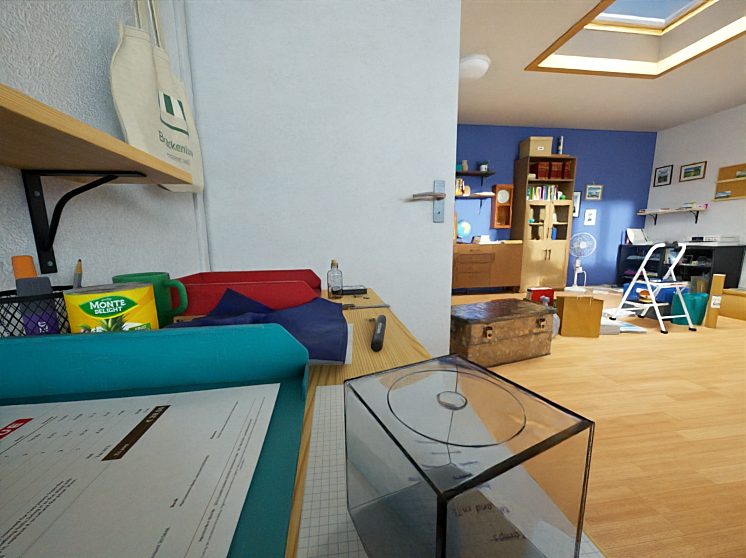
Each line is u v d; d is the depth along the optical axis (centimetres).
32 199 39.7
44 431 22.2
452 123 101.4
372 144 98.9
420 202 104.2
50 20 43.7
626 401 150.6
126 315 30.4
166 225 73.2
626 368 187.9
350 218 101.7
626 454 114.1
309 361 31.8
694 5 261.0
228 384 29.5
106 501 16.1
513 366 193.1
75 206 47.0
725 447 117.1
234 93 90.9
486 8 210.0
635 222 486.9
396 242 105.3
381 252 105.1
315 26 91.0
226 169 93.9
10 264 37.1
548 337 208.6
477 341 185.1
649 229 483.1
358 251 103.9
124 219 58.2
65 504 15.9
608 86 322.0
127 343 28.1
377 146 99.2
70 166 37.5
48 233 40.9
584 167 459.2
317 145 96.5
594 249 484.4
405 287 108.4
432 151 102.0
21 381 27.4
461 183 416.1
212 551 13.3
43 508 15.7
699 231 418.2
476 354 186.4
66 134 26.4
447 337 114.0
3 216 36.5
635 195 479.1
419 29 95.3
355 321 52.9
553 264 441.2
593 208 472.4
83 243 48.2
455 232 414.6
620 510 90.9
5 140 27.7
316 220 100.3
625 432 126.9
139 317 31.5
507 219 448.4
